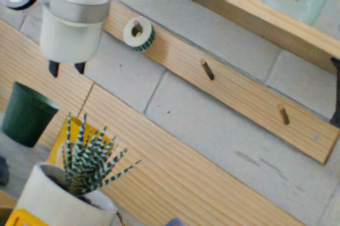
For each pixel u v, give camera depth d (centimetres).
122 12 127.2
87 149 62.1
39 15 140.4
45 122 118.9
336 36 107.8
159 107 121.5
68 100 128.9
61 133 109.3
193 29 121.3
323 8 109.9
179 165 114.3
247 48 115.2
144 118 119.7
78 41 69.4
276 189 107.6
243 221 106.6
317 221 103.3
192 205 111.6
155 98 122.3
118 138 121.5
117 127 122.1
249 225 106.0
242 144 112.1
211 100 116.6
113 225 102.5
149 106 122.6
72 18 66.4
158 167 116.2
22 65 136.6
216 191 109.9
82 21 66.7
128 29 120.2
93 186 65.2
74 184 64.3
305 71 109.2
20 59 137.2
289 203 106.1
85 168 63.2
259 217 105.5
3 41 140.6
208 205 110.1
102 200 69.5
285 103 107.5
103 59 129.9
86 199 69.4
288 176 107.1
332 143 102.5
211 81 114.9
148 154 117.7
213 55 118.2
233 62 116.0
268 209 105.0
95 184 65.4
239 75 112.5
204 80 115.6
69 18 66.4
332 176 103.6
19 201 64.3
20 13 143.3
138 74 125.1
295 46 102.1
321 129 103.7
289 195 106.3
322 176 104.4
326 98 106.6
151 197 115.7
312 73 108.6
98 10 67.1
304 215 104.5
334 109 105.6
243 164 111.2
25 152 114.1
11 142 115.0
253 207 106.3
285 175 107.3
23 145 118.4
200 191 111.4
